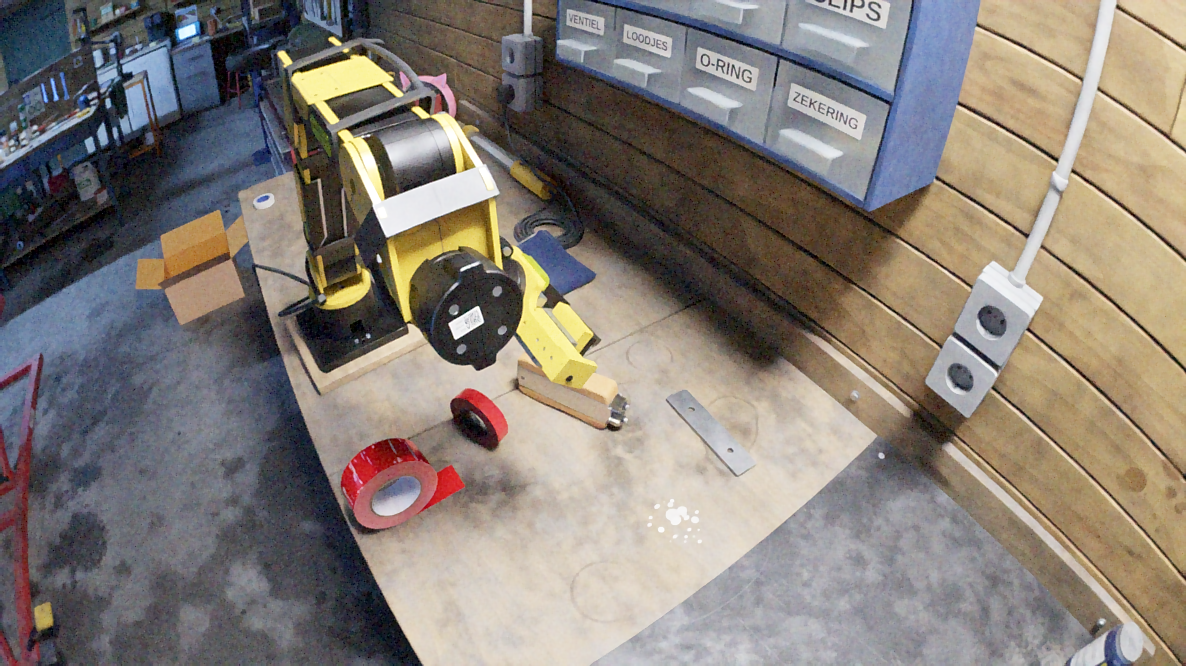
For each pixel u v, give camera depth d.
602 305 0.906
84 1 3.007
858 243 0.673
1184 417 0.328
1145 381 0.372
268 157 3.374
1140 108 0.292
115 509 1.393
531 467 0.676
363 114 0.339
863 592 0.548
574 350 0.406
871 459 0.690
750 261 0.851
